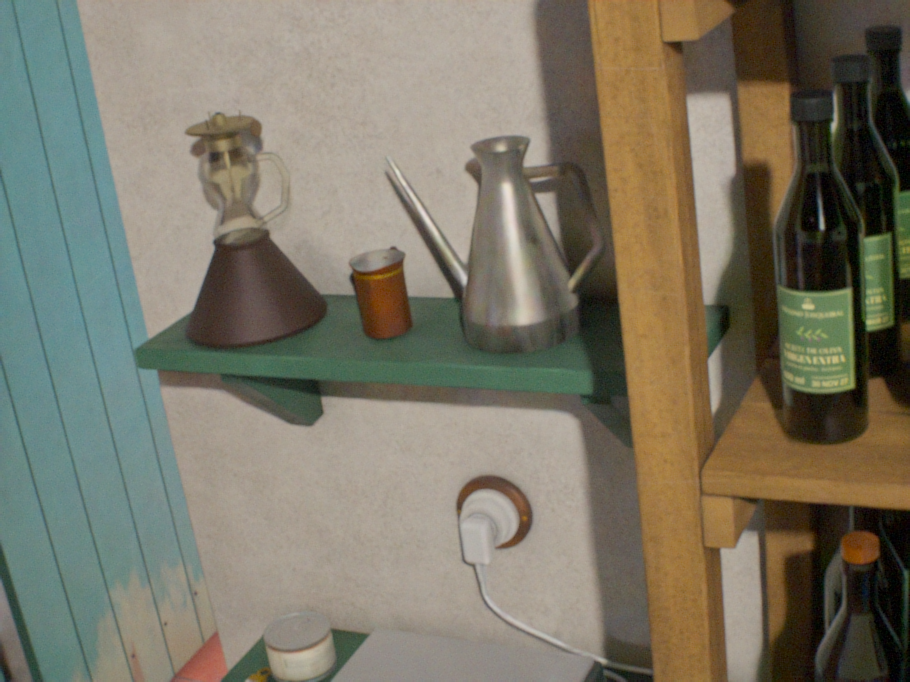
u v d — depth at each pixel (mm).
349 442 1711
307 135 1565
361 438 1701
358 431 1698
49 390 2941
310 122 1556
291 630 1749
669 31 914
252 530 1836
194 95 1607
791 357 1025
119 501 3172
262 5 1523
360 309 1477
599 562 1626
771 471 1017
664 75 929
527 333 1375
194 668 3426
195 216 1674
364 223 1579
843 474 997
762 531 1518
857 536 1095
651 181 961
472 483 1640
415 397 1644
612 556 1614
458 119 1479
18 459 2854
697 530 1055
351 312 1562
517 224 1363
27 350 2873
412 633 1710
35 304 2892
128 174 1692
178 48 1590
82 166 3018
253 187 1623
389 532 1740
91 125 3040
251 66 1559
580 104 1415
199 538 1883
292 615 1780
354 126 1535
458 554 1709
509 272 1368
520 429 1600
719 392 1475
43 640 2932
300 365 1462
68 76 2961
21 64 2821
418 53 1468
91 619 3083
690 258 994
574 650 1628
